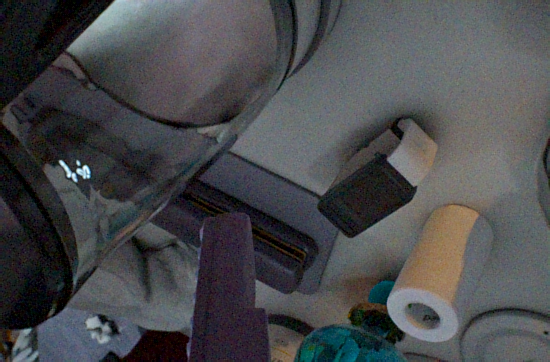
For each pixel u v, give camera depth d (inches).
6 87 10.97
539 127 17.86
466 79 17.93
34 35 10.73
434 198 20.55
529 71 17.10
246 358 6.50
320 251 23.53
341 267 23.82
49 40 11.73
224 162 22.95
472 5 16.73
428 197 20.62
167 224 23.49
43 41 11.69
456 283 18.68
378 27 18.10
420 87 18.62
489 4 16.54
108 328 72.21
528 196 19.19
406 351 24.96
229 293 7.23
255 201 23.41
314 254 23.23
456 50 17.58
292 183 22.41
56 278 12.19
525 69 17.11
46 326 79.75
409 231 21.67
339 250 23.39
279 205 23.06
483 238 19.85
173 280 26.88
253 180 22.88
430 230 19.89
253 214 23.35
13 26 9.94
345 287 24.31
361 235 22.59
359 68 19.04
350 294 24.42
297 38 16.49
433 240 19.51
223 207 23.44
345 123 20.30
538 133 17.97
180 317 27.30
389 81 18.90
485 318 22.07
